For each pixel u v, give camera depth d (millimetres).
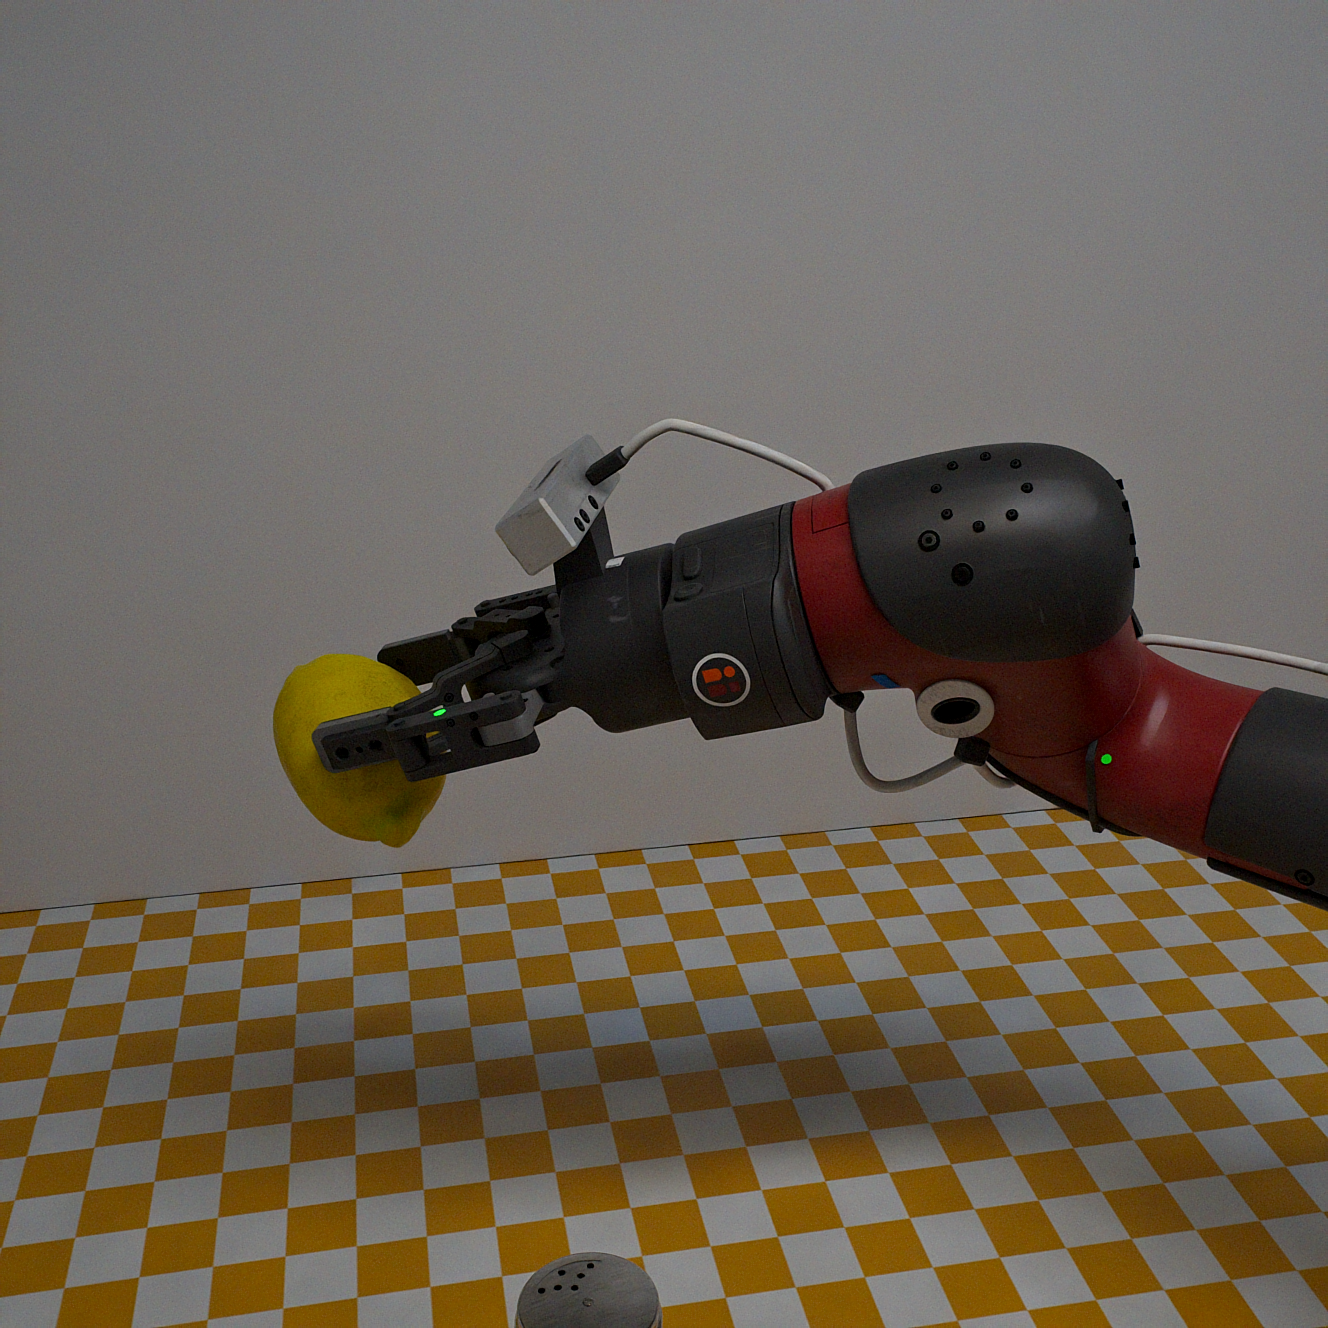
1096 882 1134
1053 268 1070
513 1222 825
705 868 1154
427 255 991
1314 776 661
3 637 1032
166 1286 787
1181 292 1093
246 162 952
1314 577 1199
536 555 638
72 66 916
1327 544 1190
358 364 1008
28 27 904
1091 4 1009
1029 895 1118
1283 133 1064
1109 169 1051
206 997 1011
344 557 1054
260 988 1019
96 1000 1009
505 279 1005
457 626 756
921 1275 790
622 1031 975
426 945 1064
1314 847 659
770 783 1179
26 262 950
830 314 1053
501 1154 873
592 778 1150
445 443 1038
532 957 1050
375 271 989
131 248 958
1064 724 684
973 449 638
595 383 1041
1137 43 1024
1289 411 1143
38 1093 925
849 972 1032
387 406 1022
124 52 918
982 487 616
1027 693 659
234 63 931
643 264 1018
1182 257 1084
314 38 933
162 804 1096
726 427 1069
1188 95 1043
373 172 967
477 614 772
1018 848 1179
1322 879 662
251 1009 998
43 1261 803
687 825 1179
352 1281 789
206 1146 881
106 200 945
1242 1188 847
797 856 1170
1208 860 705
